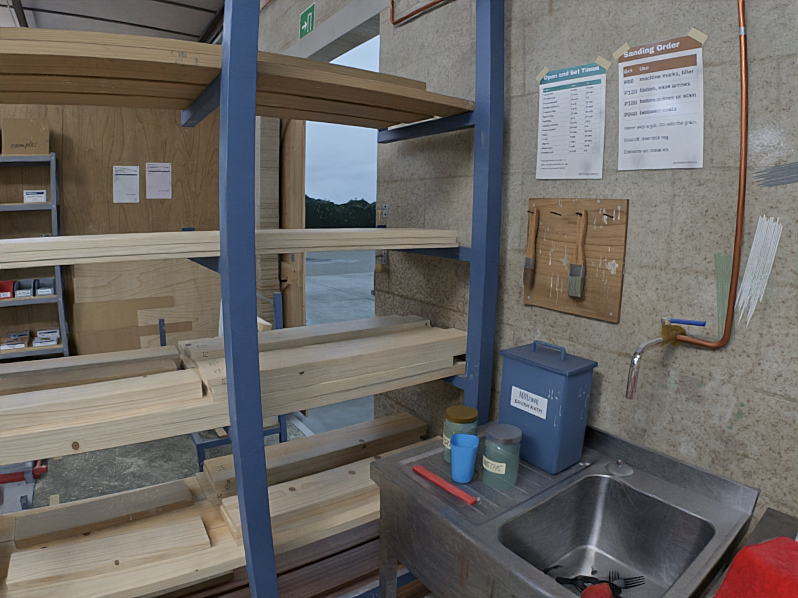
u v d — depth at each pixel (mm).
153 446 2735
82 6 3534
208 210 3947
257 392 986
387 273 1928
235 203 901
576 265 1144
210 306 3894
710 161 881
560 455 1051
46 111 3059
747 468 848
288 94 1161
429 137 1639
